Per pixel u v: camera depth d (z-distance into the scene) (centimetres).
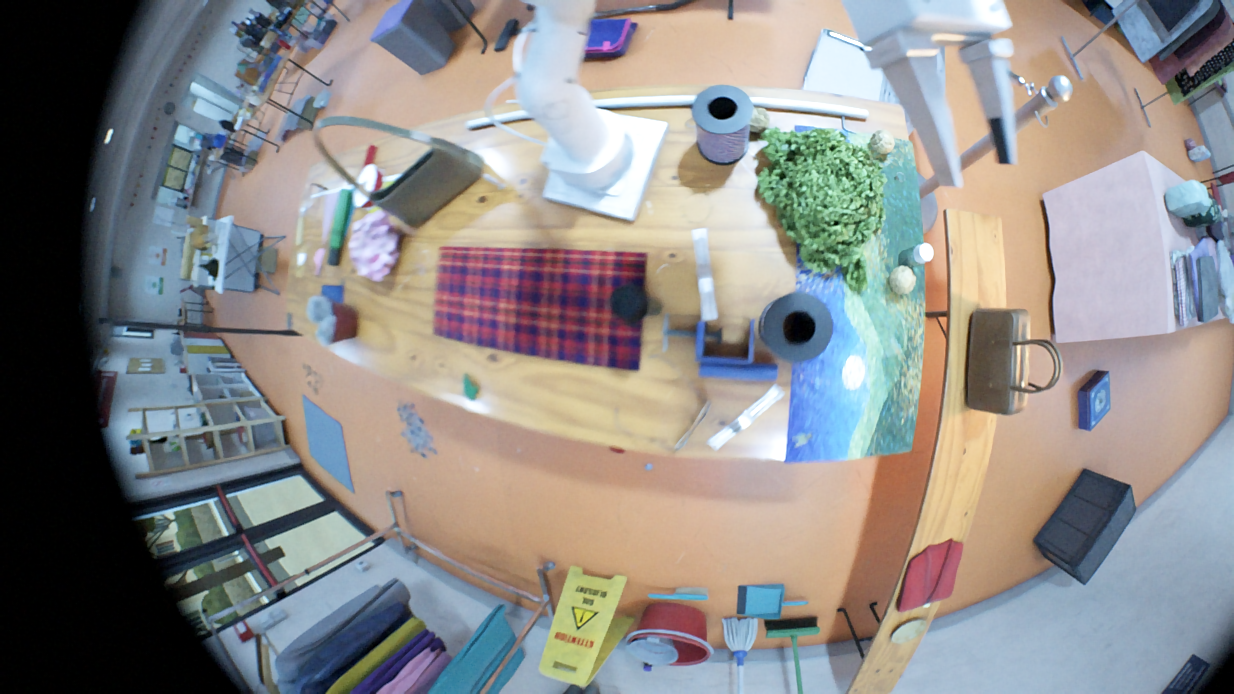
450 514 120.2
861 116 61.5
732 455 54.9
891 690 59.3
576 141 46.3
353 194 65.5
